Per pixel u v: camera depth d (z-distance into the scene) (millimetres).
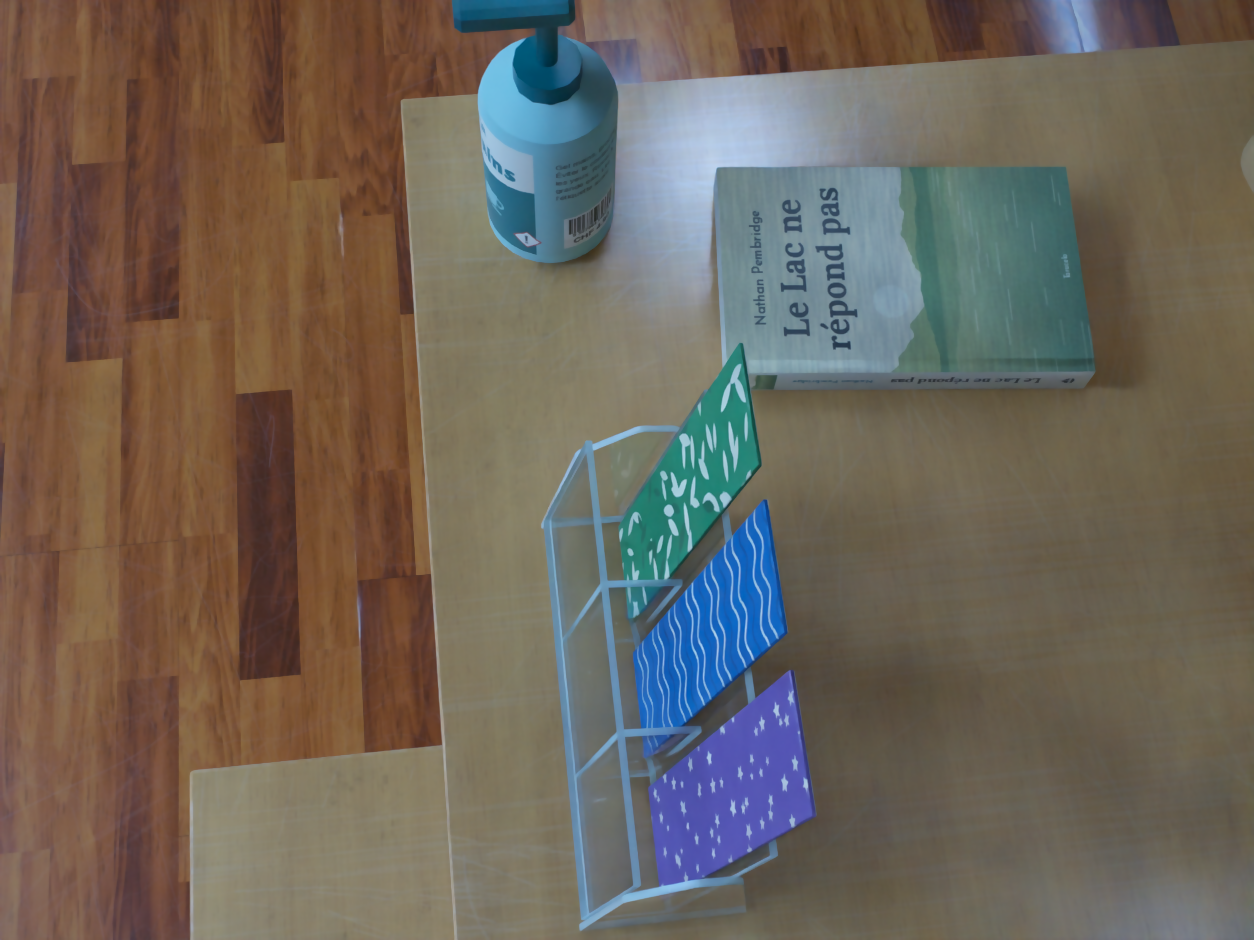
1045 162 844
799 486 765
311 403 1780
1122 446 780
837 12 2023
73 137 1907
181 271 1840
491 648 728
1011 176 815
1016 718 724
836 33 2010
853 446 775
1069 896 693
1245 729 726
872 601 744
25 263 1837
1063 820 706
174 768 1613
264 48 1968
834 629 737
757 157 839
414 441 1766
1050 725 723
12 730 1623
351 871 929
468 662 725
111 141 1906
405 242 1866
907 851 698
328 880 926
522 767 707
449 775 704
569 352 789
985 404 786
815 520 759
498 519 753
